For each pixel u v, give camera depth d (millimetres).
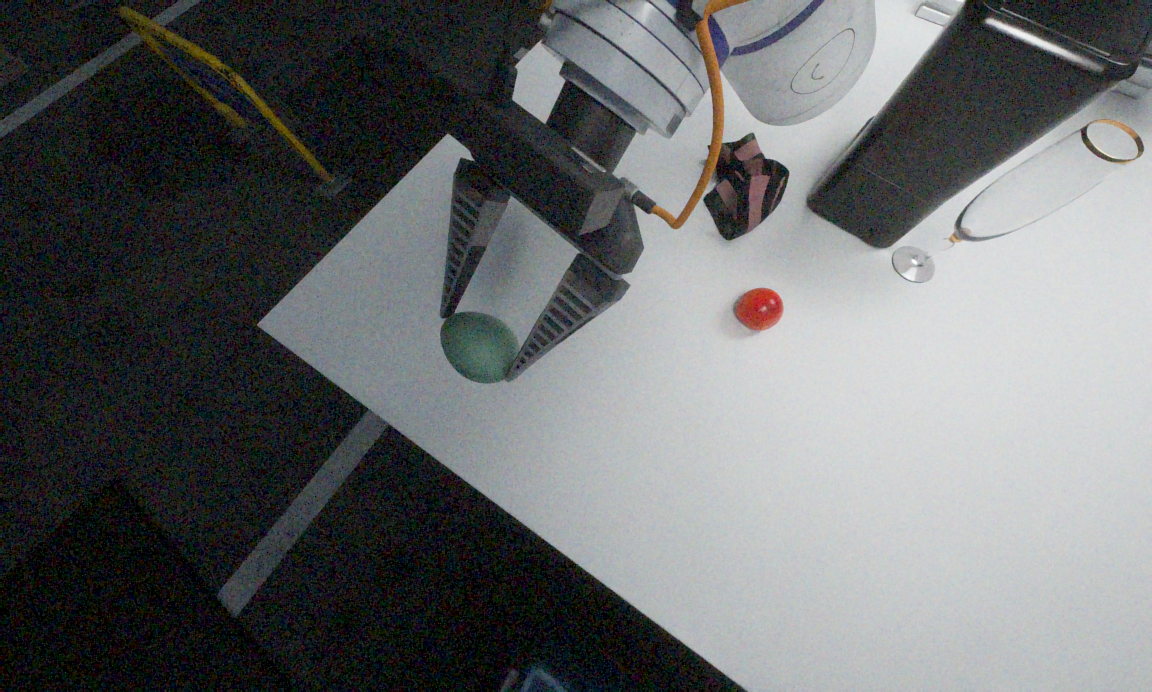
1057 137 617
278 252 1597
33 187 1701
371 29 2029
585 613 1189
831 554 426
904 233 512
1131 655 397
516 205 574
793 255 547
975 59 339
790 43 232
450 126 203
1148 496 446
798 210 572
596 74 188
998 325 513
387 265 541
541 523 436
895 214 493
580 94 212
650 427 470
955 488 448
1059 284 533
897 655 397
